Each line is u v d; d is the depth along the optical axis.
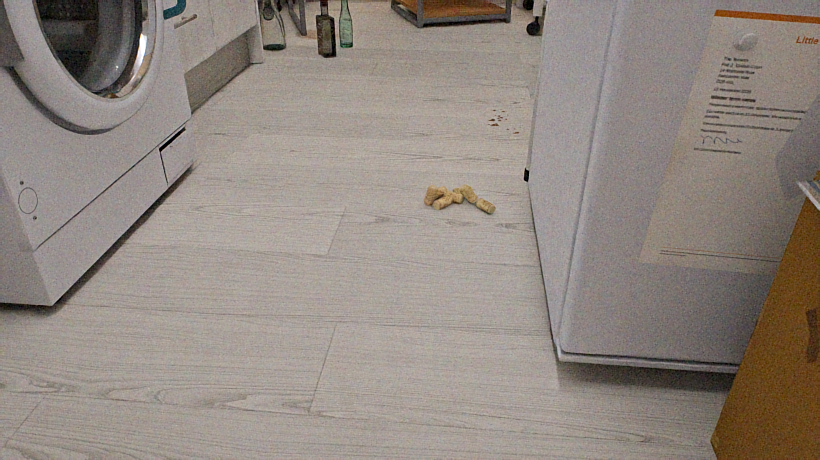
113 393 0.832
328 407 0.811
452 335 0.939
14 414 0.800
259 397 0.827
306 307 0.999
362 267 1.101
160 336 0.935
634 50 0.602
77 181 1.005
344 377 0.860
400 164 1.493
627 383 0.851
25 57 0.838
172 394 0.831
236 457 0.741
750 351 0.671
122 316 0.977
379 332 0.945
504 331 0.947
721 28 0.583
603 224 0.708
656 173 0.668
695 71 0.607
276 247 1.159
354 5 3.312
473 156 1.537
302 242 1.175
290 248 1.156
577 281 0.755
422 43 2.568
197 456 0.743
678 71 0.609
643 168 0.666
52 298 0.963
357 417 0.797
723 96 0.617
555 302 0.882
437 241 1.180
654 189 0.678
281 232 1.208
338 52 2.434
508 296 1.026
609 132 0.649
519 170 1.465
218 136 1.650
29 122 0.887
